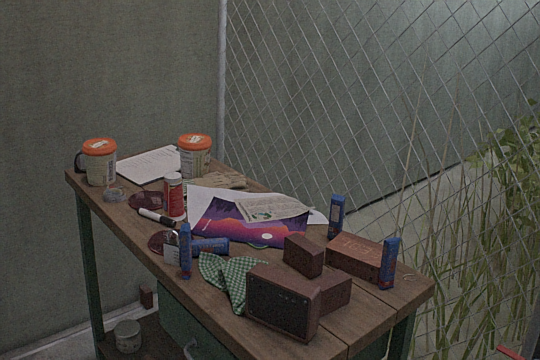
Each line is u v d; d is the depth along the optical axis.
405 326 1.175
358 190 3.444
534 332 1.096
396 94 3.453
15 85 1.718
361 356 1.147
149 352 1.807
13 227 1.853
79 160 1.585
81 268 2.125
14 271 1.899
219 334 0.990
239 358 0.949
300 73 2.744
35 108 1.798
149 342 1.857
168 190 1.331
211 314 1.009
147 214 1.352
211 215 1.394
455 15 3.748
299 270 1.169
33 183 1.870
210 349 1.091
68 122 1.911
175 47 2.162
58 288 2.066
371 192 3.566
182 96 2.260
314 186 3.097
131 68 2.043
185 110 2.293
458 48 3.914
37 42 1.733
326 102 2.960
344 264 1.175
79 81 1.897
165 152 1.804
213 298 1.058
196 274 1.135
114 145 1.521
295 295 0.925
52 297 2.055
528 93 5.370
